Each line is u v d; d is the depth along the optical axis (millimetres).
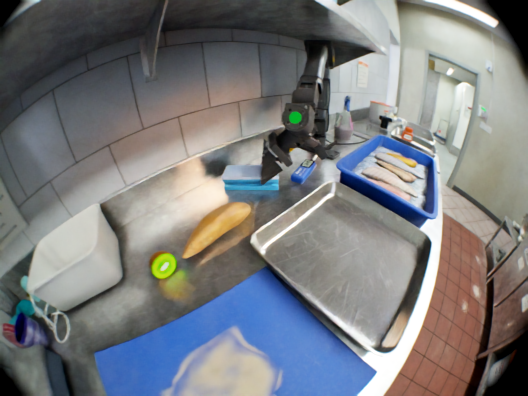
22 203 172
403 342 153
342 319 219
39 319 130
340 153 679
